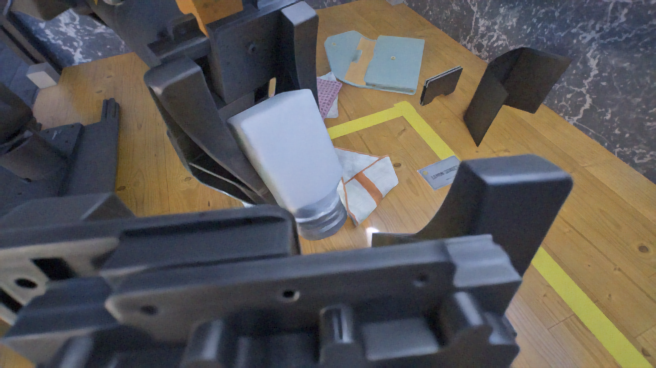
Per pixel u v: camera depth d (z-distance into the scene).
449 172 0.436
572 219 0.383
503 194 0.056
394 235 0.121
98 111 0.562
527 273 0.343
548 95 0.510
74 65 0.669
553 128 0.486
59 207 0.054
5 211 0.383
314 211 0.178
